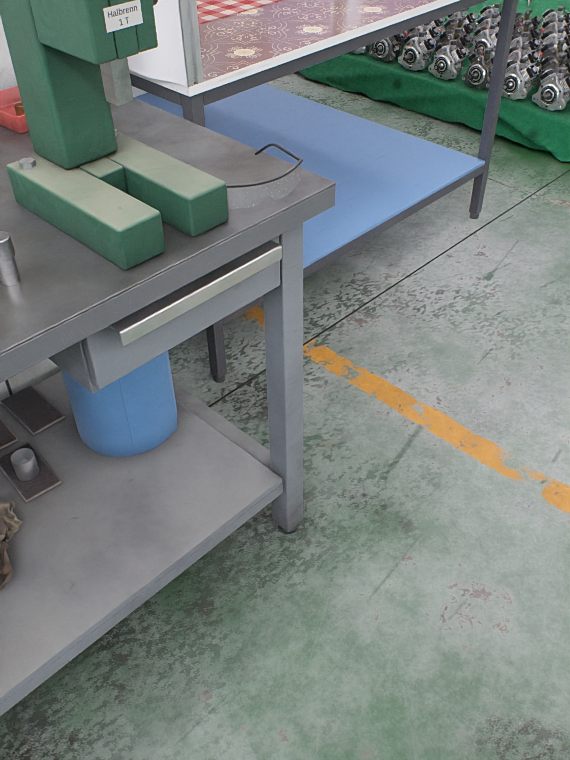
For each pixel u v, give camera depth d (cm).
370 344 217.9
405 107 349.2
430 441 188.2
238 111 291.9
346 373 208.3
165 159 105.6
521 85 312.5
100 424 152.8
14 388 180.4
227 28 179.2
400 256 253.7
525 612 151.7
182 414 168.4
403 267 248.5
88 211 94.6
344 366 210.6
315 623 150.4
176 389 177.1
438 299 234.5
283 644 147.1
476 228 267.1
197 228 100.3
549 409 196.4
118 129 128.6
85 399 149.0
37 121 101.5
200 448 160.4
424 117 342.9
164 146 123.1
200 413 170.8
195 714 136.9
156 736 134.0
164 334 106.7
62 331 88.0
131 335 97.2
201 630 149.6
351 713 136.6
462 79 330.7
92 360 99.1
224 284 105.9
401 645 146.6
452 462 182.7
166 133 127.1
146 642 147.8
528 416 194.5
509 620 150.4
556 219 271.2
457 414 195.4
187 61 147.4
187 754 131.6
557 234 263.2
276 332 129.6
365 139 270.7
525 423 192.6
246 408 198.1
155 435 158.8
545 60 319.4
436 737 133.2
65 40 86.8
